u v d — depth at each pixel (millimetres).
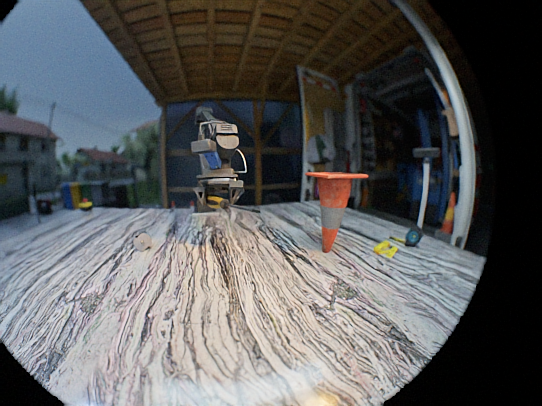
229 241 498
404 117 1702
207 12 1117
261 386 63
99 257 331
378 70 897
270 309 205
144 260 362
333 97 1557
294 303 208
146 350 110
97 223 596
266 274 311
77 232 457
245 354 120
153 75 2282
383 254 252
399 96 1219
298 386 50
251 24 1275
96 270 270
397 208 1316
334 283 230
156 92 3052
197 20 1242
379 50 993
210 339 149
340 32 1082
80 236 430
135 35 1264
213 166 391
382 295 136
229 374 87
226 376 84
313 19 1030
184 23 1264
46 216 2559
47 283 146
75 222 561
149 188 7946
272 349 122
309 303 198
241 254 412
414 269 134
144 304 207
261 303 223
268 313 196
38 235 321
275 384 63
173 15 1088
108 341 101
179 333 156
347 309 151
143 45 1508
